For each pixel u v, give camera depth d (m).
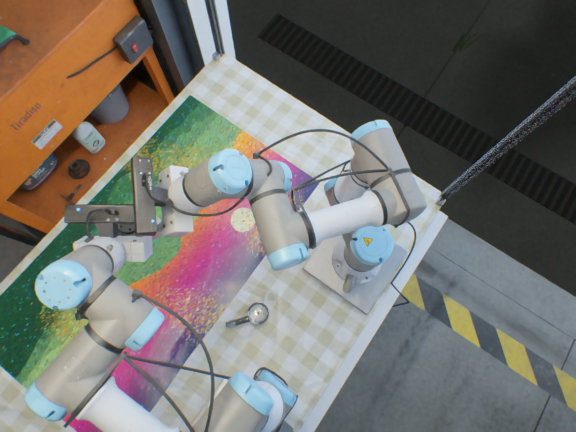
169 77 2.029
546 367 1.784
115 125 1.836
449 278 1.888
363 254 0.839
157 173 1.115
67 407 0.514
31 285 1.018
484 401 1.736
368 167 0.672
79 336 0.533
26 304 1.004
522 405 1.736
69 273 0.503
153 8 1.281
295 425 0.941
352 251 0.859
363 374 1.754
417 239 1.081
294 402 0.786
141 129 1.833
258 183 0.610
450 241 1.940
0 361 0.965
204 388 0.959
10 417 0.931
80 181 1.752
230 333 0.997
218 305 1.015
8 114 1.126
